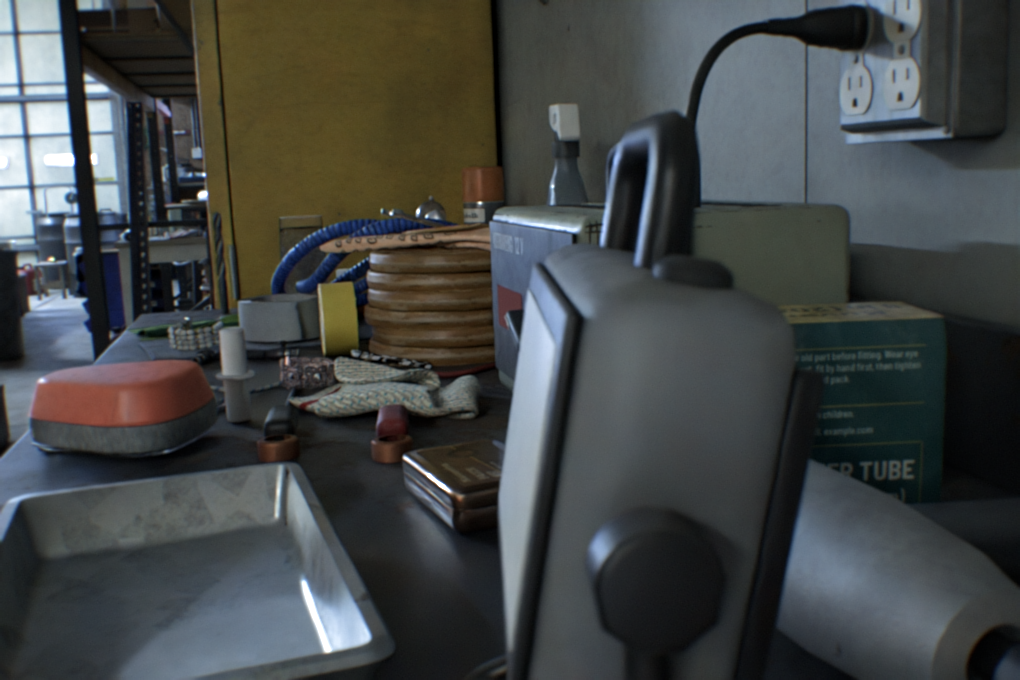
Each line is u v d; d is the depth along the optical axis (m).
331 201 1.651
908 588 0.301
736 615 0.196
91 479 0.628
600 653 0.194
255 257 1.635
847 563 0.323
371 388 0.758
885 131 0.593
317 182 1.640
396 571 0.463
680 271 0.194
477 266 0.958
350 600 0.355
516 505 0.238
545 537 0.198
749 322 0.186
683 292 0.189
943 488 0.547
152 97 7.244
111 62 5.163
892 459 0.481
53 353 6.699
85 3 11.483
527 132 1.558
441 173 1.689
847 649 0.318
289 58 1.598
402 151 1.666
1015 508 0.408
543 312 0.241
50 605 0.428
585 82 1.261
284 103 1.607
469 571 0.460
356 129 1.642
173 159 8.675
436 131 1.675
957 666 0.288
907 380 0.475
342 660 0.307
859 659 0.313
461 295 0.953
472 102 1.682
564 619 0.195
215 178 1.599
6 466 0.665
